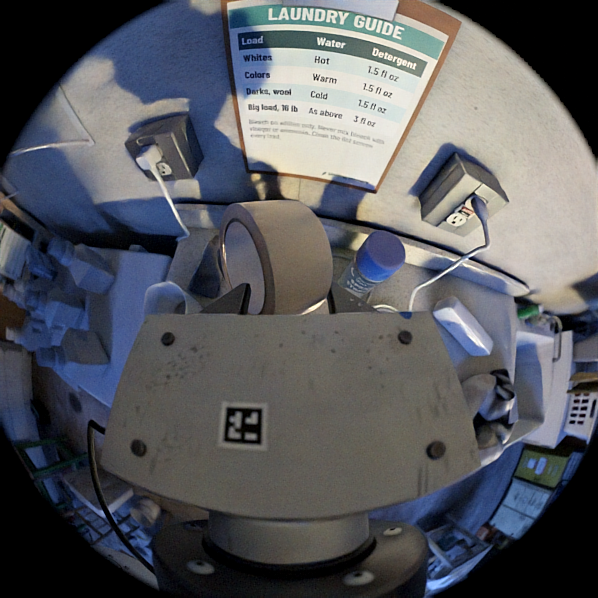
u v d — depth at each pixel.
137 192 0.370
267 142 0.242
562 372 0.423
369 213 0.385
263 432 0.051
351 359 0.069
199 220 0.437
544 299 0.477
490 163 0.176
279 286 0.099
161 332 0.074
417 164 0.240
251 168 0.296
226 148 0.268
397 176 0.275
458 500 0.964
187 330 0.076
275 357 0.070
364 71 0.120
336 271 0.464
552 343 0.522
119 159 0.254
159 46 0.068
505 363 0.433
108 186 0.329
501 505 0.747
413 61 0.088
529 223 0.230
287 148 0.250
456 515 0.896
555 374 0.474
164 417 0.051
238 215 0.107
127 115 0.162
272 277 0.096
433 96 0.128
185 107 0.181
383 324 0.080
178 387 0.059
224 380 0.063
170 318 0.080
